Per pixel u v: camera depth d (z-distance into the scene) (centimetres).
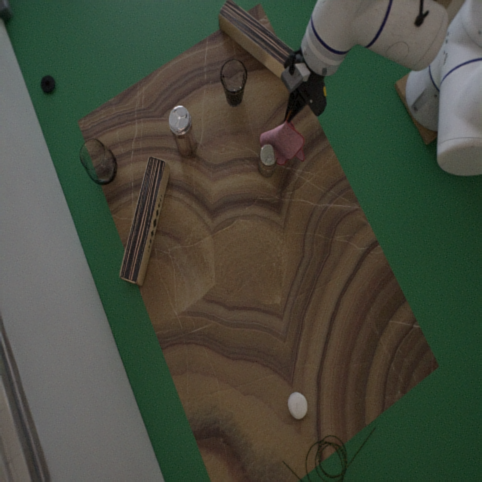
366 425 97.3
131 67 116.0
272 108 113.2
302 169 109.8
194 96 114.1
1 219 68.0
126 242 106.2
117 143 111.5
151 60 116.4
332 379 99.4
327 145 111.1
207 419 97.8
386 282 103.9
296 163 110.1
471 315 102.3
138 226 101.1
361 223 106.9
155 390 99.2
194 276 104.4
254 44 111.3
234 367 100.1
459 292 103.4
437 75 98.2
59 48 117.3
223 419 97.8
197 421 97.7
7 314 58.0
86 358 79.5
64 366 68.9
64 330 74.7
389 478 95.2
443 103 90.1
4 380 45.3
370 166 110.0
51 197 97.9
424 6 64.9
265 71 115.4
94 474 64.0
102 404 78.1
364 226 106.7
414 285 103.8
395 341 101.1
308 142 111.3
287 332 101.6
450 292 103.4
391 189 108.7
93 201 108.5
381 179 109.2
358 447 96.5
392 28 64.9
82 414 68.3
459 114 84.3
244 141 111.4
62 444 58.4
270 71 115.4
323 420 97.6
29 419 46.9
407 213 107.4
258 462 95.9
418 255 105.3
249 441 96.8
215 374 99.8
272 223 107.0
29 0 120.4
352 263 104.9
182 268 104.8
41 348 63.7
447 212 107.4
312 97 80.4
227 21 112.4
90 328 88.3
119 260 105.4
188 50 116.8
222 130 112.1
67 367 69.9
